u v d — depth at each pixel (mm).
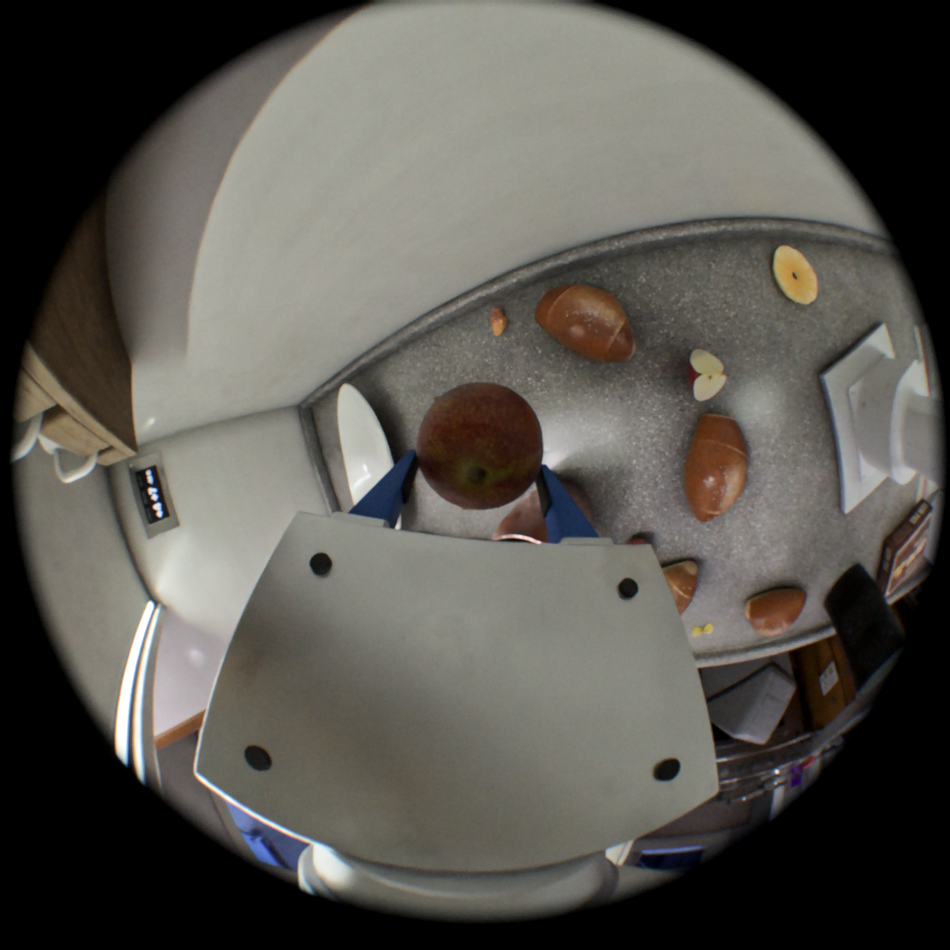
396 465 129
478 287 288
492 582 63
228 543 403
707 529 247
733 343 186
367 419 442
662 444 261
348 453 505
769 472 190
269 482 517
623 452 287
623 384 268
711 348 203
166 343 117
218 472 409
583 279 254
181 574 285
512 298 303
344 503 642
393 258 188
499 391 118
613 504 308
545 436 333
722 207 105
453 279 258
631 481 290
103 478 141
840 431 107
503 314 316
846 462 103
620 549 74
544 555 71
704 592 258
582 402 298
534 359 313
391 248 172
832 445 124
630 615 55
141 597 162
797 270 96
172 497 304
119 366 64
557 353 297
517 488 119
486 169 105
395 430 467
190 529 330
